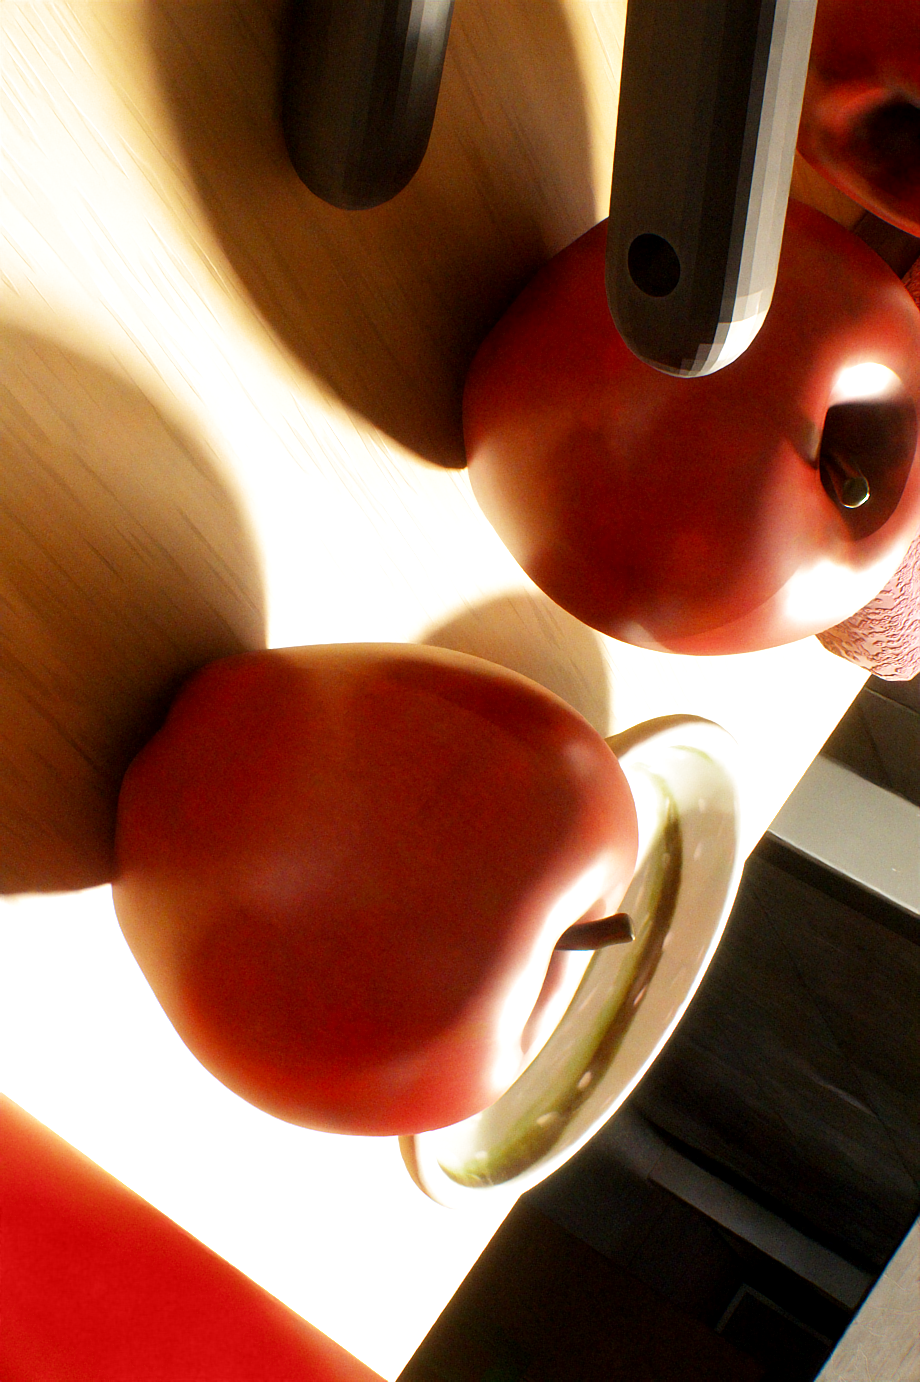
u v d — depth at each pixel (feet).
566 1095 1.515
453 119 1.084
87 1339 0.965
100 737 1.080
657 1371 6.774
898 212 1.210
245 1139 1.339
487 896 1.004
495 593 1.293
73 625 1.031
